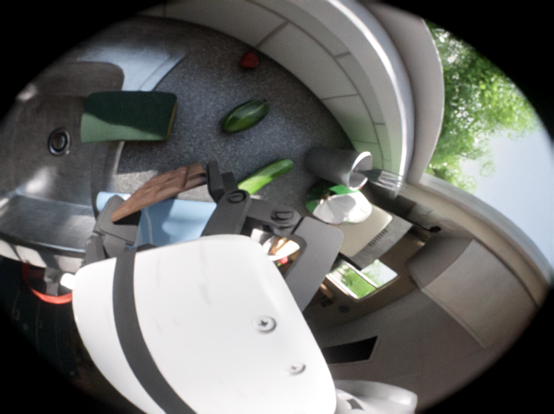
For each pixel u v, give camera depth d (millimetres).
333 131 204
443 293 158
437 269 240
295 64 62
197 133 116
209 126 116
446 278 177
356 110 125
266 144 171
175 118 89
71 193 104
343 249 416
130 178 106
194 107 89
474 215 134
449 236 295
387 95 53
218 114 109
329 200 237
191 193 169
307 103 138
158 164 117
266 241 363
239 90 92
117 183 98
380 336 673
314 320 2283
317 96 129
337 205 232
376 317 1234
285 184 249
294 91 114
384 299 1490
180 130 103
